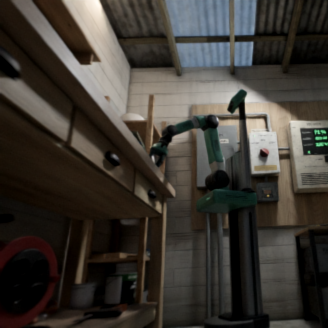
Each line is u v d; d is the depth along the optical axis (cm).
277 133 273.1
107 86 237.6
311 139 253.7
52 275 88.4
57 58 62.4
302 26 265.5
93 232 194.3
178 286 227.2
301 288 222.7
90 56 180.4
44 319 112.3
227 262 234.3
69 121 75.6
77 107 80.0
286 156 265.3
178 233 242.4
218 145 182.4
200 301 224.0
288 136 267.1
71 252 163.5
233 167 184.8
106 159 97.5
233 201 158.1
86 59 179.5
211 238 240.5
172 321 218.8
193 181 254.9
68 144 75.9
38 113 63.4
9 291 72.7
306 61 307.8
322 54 299.9
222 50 286.2
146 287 226.4
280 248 239.1
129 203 135.6
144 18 248.7
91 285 147.4
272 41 280.4
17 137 67.0
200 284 228.1
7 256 74.1
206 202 162.1
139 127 228.2
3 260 72.9
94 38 217.2
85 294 144.1
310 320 214.6
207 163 248.4
